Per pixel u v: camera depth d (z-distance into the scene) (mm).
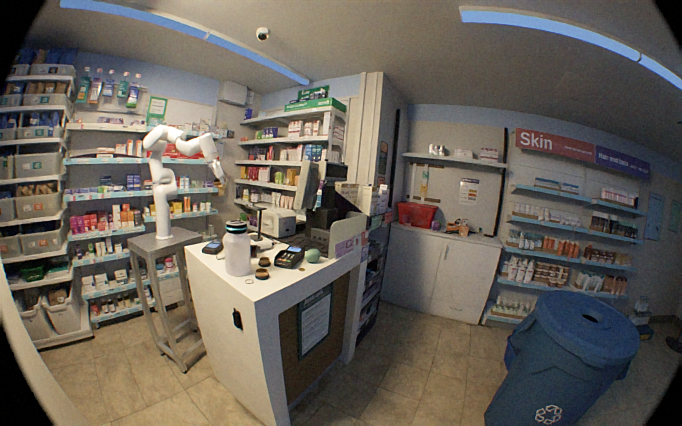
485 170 2093
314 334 1011
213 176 2130
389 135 2036
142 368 765
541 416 417
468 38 982
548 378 480
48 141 398
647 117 521
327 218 1185
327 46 1365
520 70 1103
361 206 1394
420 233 2093
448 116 2248
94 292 824
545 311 676
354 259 1162
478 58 1166
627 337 280
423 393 1085
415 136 2451
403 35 1126
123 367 669
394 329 1839
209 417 682
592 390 280
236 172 2399
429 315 2074
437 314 2038
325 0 850
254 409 773
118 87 956
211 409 741
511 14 604
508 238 1869
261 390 670
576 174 1509
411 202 2466
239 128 2312
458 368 1286
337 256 1008
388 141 2033
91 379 391
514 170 1900
